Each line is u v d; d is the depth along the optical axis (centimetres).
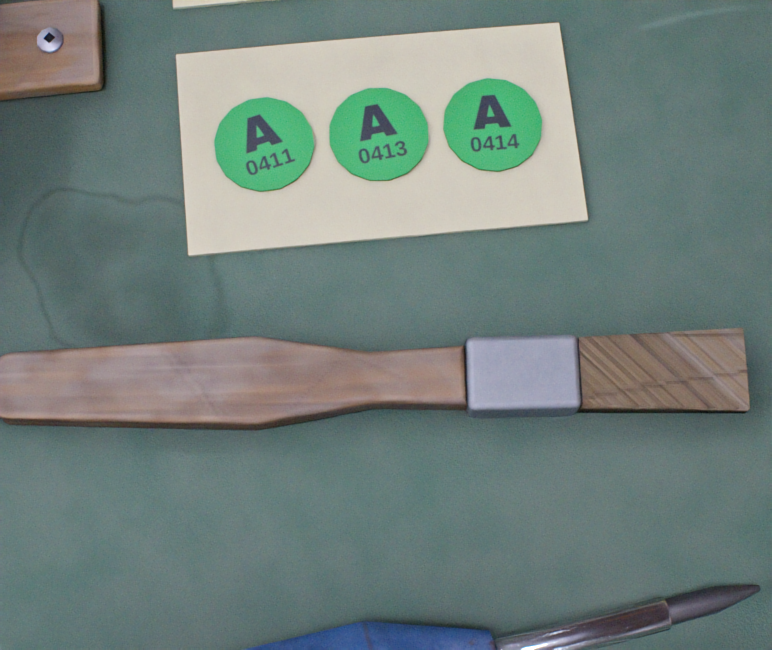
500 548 42.7
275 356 42.9
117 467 43.2
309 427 43.5
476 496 43.1
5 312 44.3
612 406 42.8
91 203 45.1
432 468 43.3
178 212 45.1
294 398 42.6
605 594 42.4
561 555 42.7
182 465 43.2
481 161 45.3
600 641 40.2
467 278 44.7
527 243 44.9
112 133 45.7
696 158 45.7
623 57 46.5
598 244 44.9
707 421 43.6
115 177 45.4
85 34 45.6
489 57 46.3
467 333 44.2
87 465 43.2
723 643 42.1
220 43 46.5
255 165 45.2
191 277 44.6
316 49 46.3
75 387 42.7
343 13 46.7
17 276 44.6
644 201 45.3
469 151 45.4
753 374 44.0
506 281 44.6
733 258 44.9
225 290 44.5
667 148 45.7
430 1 46.9
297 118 45.6
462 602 42.3
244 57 46.2
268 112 45.6
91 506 42.9
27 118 45.8
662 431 43.6
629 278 44.7
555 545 42.7
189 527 42.8
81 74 45.3
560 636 40.1
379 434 43.5
